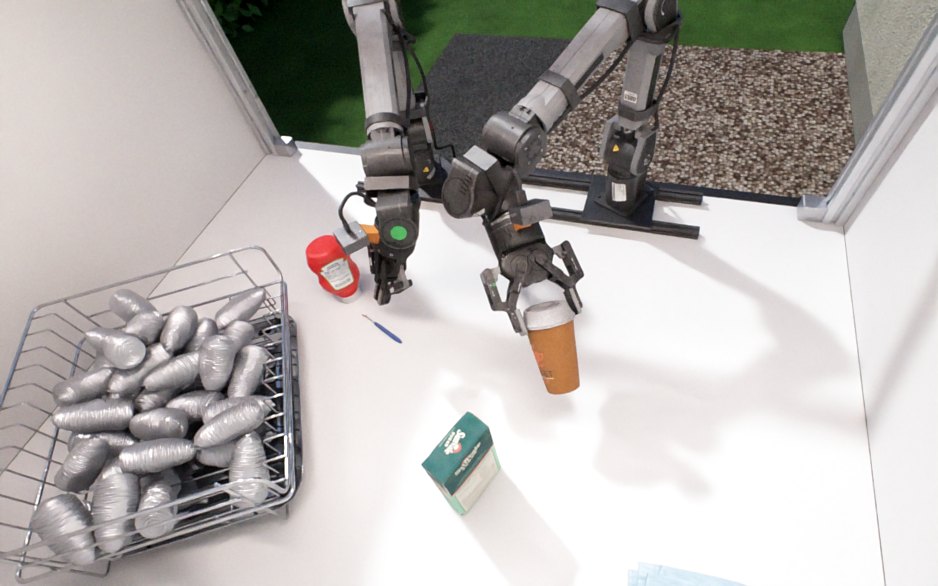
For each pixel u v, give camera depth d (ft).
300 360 3.034
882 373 2.350
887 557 2.051
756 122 8.162
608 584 2.151
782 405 2.507
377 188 2.347
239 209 3.951
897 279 2.374
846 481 2.269
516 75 9.845
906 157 2.505
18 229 2.703
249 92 3.906
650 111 2.756
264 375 2.959
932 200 2.211
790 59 9.052
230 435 2.313
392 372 2.903
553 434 2.568
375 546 2.359
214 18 3.468
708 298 2.928
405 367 2.912
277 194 4.001
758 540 2.177
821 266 2.959
